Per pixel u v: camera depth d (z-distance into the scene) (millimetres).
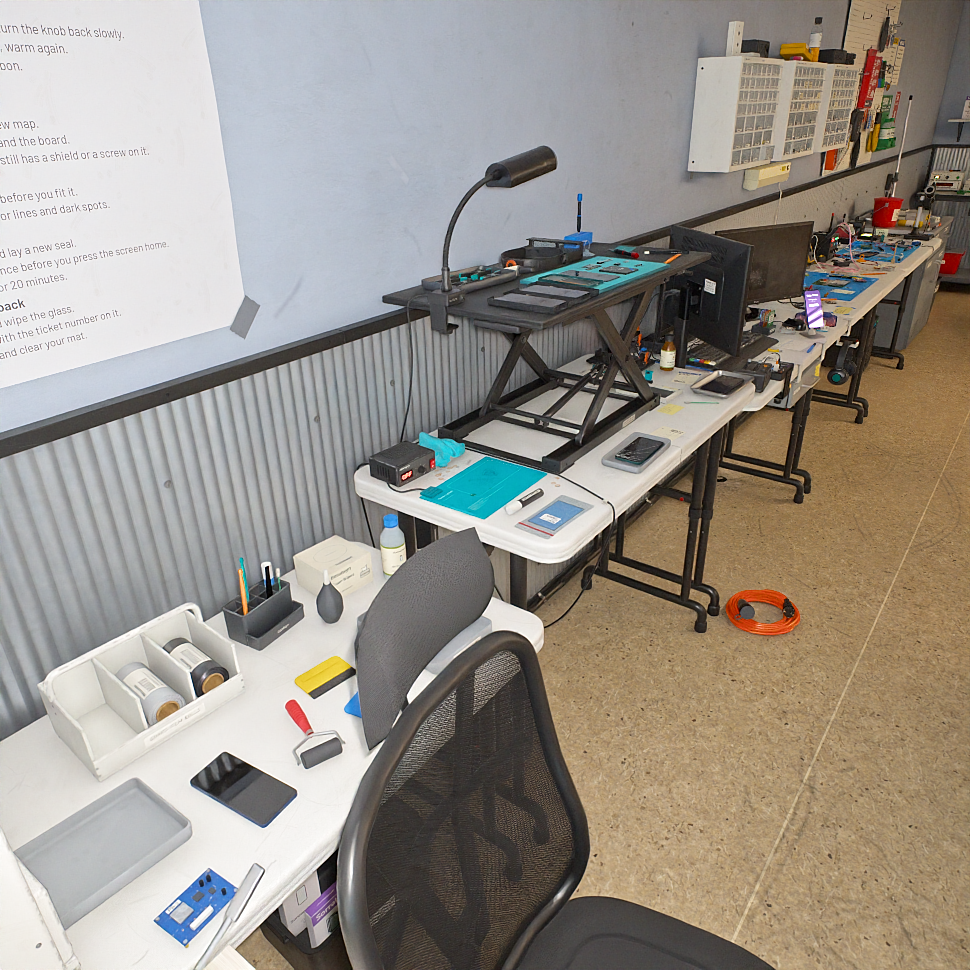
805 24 3666
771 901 1817
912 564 3100
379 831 929
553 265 1956
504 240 2150
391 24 1623
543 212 2272
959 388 4923
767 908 1801
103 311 1279
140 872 1016
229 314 1483
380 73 1633
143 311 1336
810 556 3169
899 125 5950
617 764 2200
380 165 1701
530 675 1187
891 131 5486
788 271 3214
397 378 1906
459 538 964
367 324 1750
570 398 2098
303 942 1746
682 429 2007
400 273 1843
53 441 1257
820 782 2128
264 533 1676
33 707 1346
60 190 1178
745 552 3207
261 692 1376
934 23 6021
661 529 3392
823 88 3720
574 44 2178
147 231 1303
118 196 1250
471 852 1110
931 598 2890
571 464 1818
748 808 2055
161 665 1346
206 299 1433
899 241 4743
